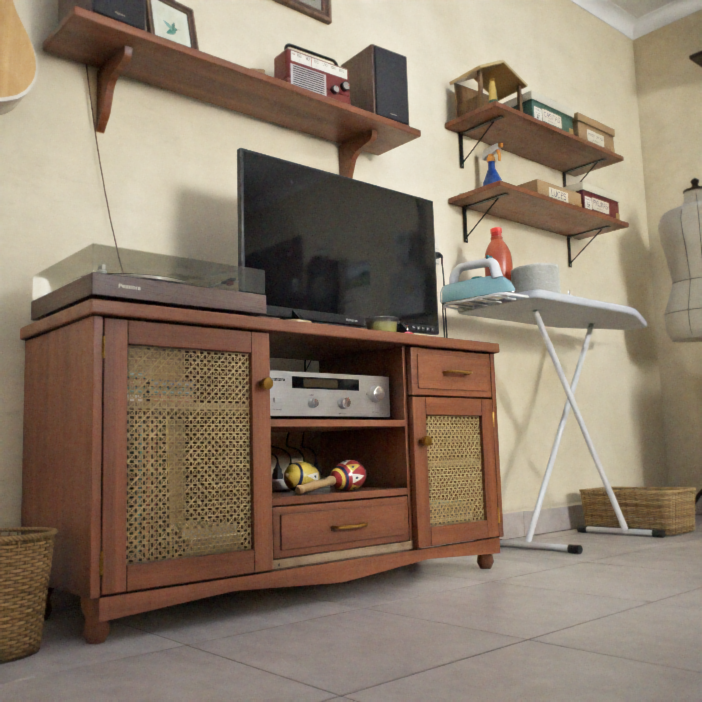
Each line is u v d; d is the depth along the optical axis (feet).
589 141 10.731
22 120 6.275
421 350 6.932
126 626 5.321
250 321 5.692
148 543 5.278
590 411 11.296
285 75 7.514
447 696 3.595
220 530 5.756
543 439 10.457
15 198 6.166
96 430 4.879
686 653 4.199
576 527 10.690
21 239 6.160
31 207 6.242
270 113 7.696
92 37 6.215
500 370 10.013
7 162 6.157
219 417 5.528
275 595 6.324
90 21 5.988
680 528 9.674
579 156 10.898
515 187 9.273
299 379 6.262
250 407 5.691
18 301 6.090
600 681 3.749
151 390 5.199
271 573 5.623
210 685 3.882
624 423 11.883
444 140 9.798
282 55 7.575
